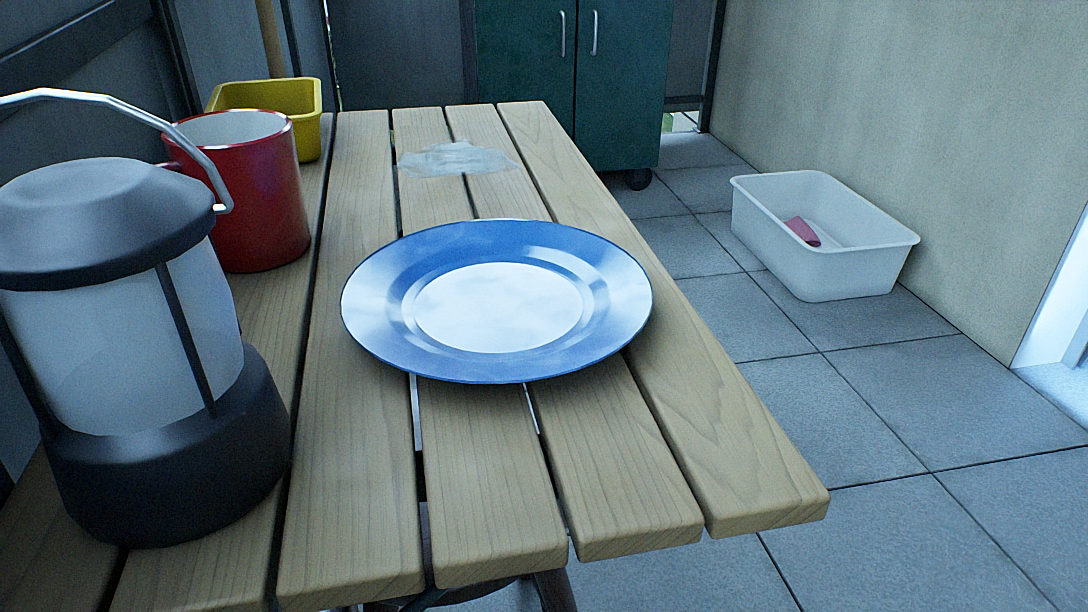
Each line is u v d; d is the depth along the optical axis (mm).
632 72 2192
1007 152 1551
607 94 2214
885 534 1210
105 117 559
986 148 1606
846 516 1243
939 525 1227
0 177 404
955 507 1262
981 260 1655
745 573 1141
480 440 352
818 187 2200
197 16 864
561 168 669
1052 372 1601
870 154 2006
